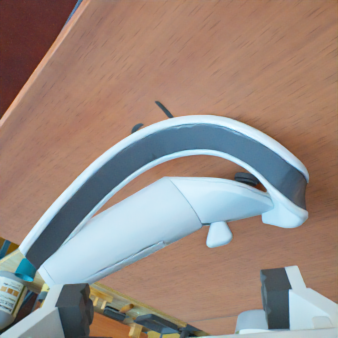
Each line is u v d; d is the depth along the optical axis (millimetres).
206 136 247
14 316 1924
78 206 258
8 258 1815
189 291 485
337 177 265
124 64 233
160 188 270
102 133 288
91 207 261
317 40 193
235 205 260
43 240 253
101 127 283
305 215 244
